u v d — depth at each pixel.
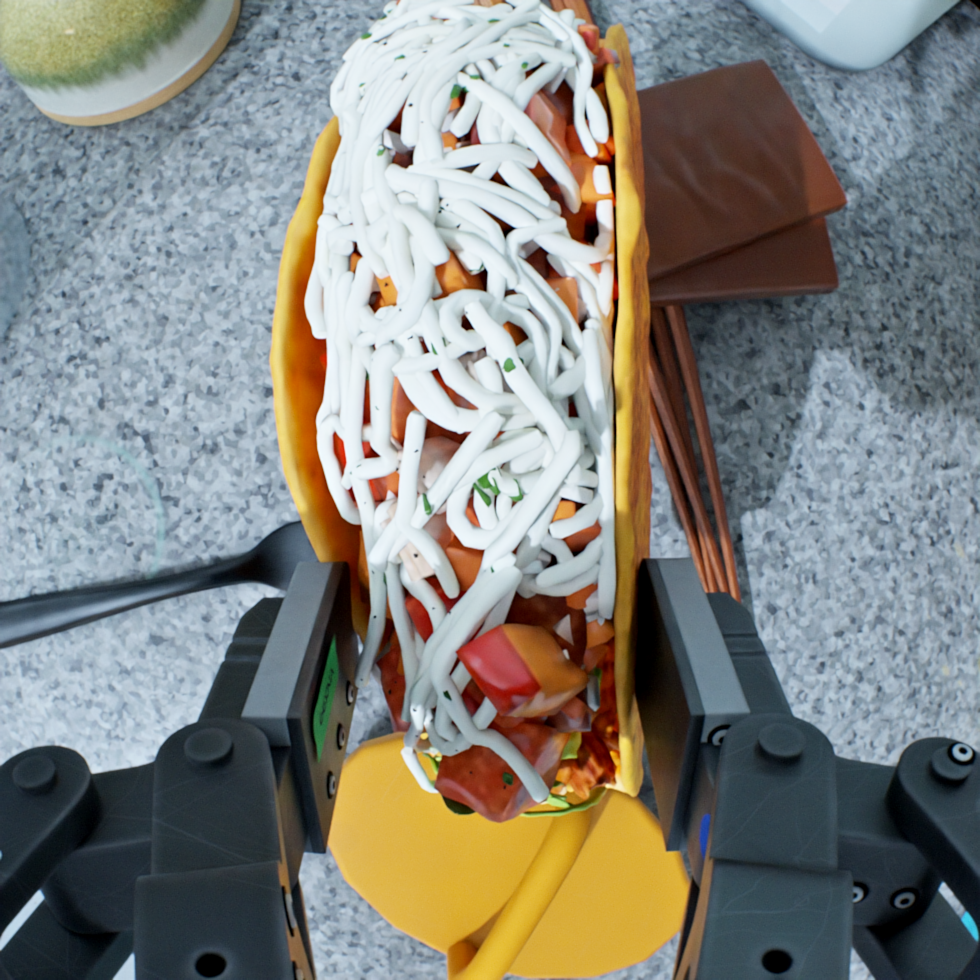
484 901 0.234
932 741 0.079
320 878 0.260
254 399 0.251
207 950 0.057
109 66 0.207
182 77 0.236
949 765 0.073
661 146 0.213
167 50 0.217
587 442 0.099
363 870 0.233
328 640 0.107
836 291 0.251
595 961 0.236
